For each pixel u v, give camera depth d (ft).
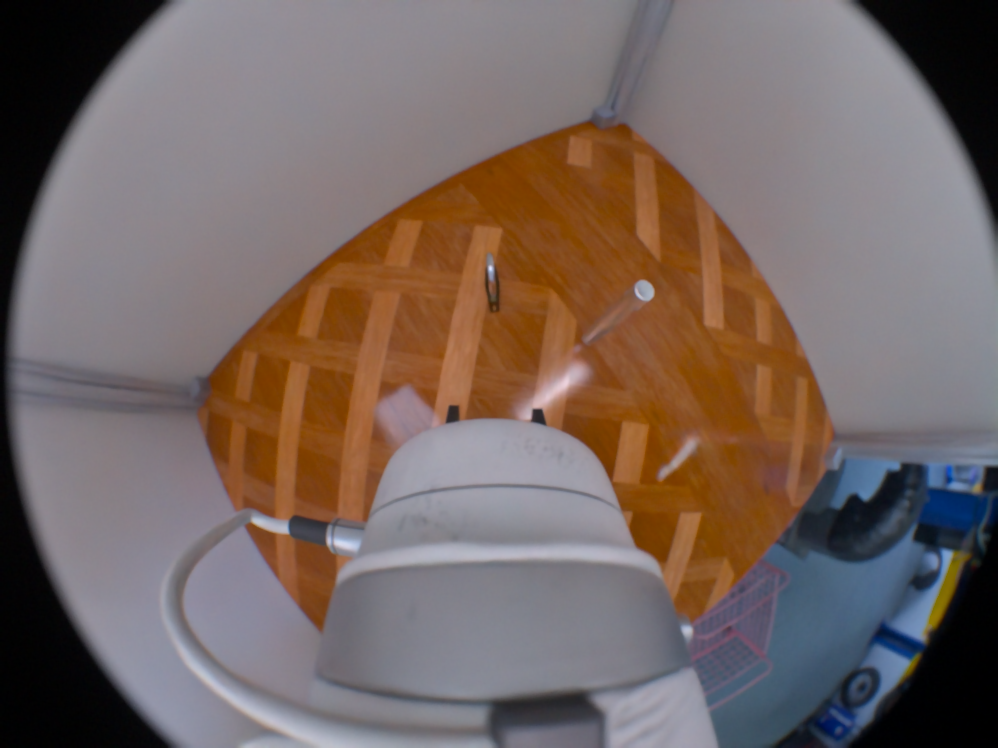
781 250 0.966
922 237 0.271
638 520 1.013
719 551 0.995
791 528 2.887
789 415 1.074
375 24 0.373
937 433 0.367
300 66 0.368
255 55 0.254
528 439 0.268
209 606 0.507
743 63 0.496
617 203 1.168
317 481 1.002
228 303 0.861
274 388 1.040
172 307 0.623
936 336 0.331
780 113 0.541
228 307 0.875
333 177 0.791
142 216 0.320
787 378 1.095
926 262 0.292
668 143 1.135
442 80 0.676
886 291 0.526
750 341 1.110
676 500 1.024
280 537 0.961
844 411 0.962
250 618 0.641
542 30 0.606
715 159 0.976
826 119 0.391
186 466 0.800
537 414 0.389
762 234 1.017
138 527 0.405
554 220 1.147
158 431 0.712
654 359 1.087
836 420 1.036
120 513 0.351
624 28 0.661
